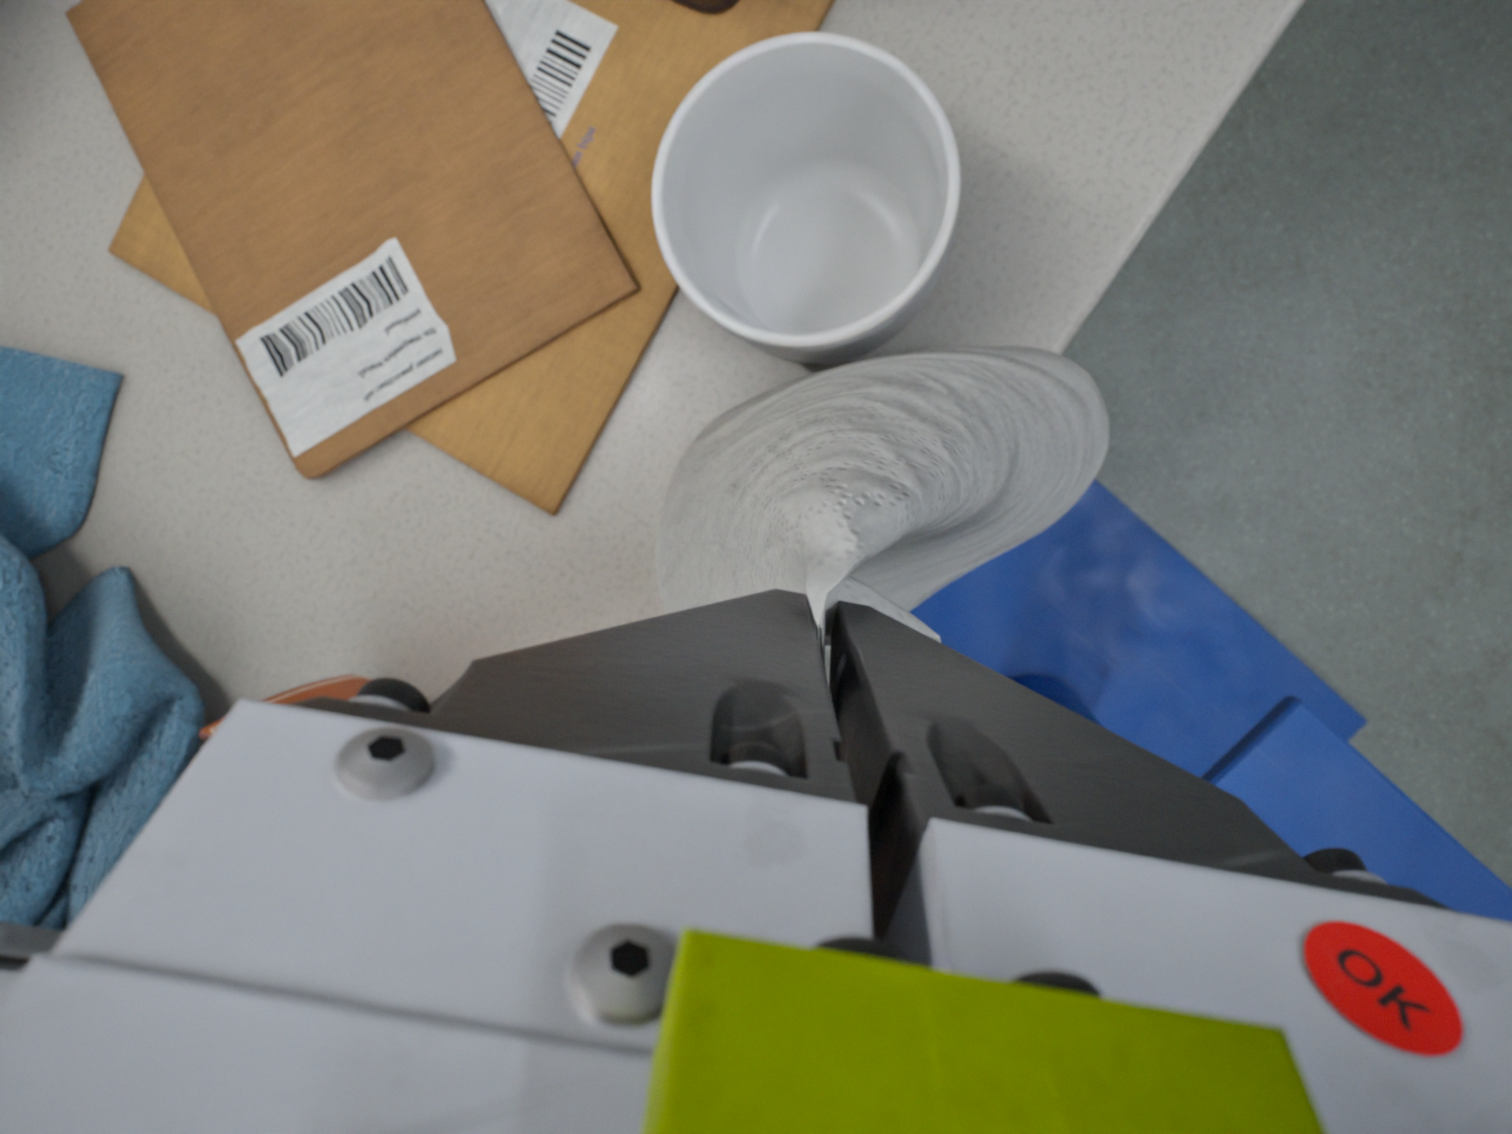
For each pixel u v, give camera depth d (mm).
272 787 62
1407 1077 60
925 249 333
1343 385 1166
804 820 68
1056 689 1127
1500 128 1129
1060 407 280
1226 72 340
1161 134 344
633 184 370
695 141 298
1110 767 92
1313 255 1165
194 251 395
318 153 385
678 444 376
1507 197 1130
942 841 69
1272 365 1178
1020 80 351
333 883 58
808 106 315
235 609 408
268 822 60
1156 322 1196
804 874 64
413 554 395
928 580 344
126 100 398
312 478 395
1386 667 1171
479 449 384
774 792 69
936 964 63
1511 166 1129
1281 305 1173
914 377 231
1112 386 1207
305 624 403
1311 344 1170
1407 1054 61
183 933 53
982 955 61
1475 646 1154
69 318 415
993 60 352
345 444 389
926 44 355
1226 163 1177
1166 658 1198
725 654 102
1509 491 1142
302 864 58
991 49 352
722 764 79
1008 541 320
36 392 411
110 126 408
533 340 375
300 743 66
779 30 359
